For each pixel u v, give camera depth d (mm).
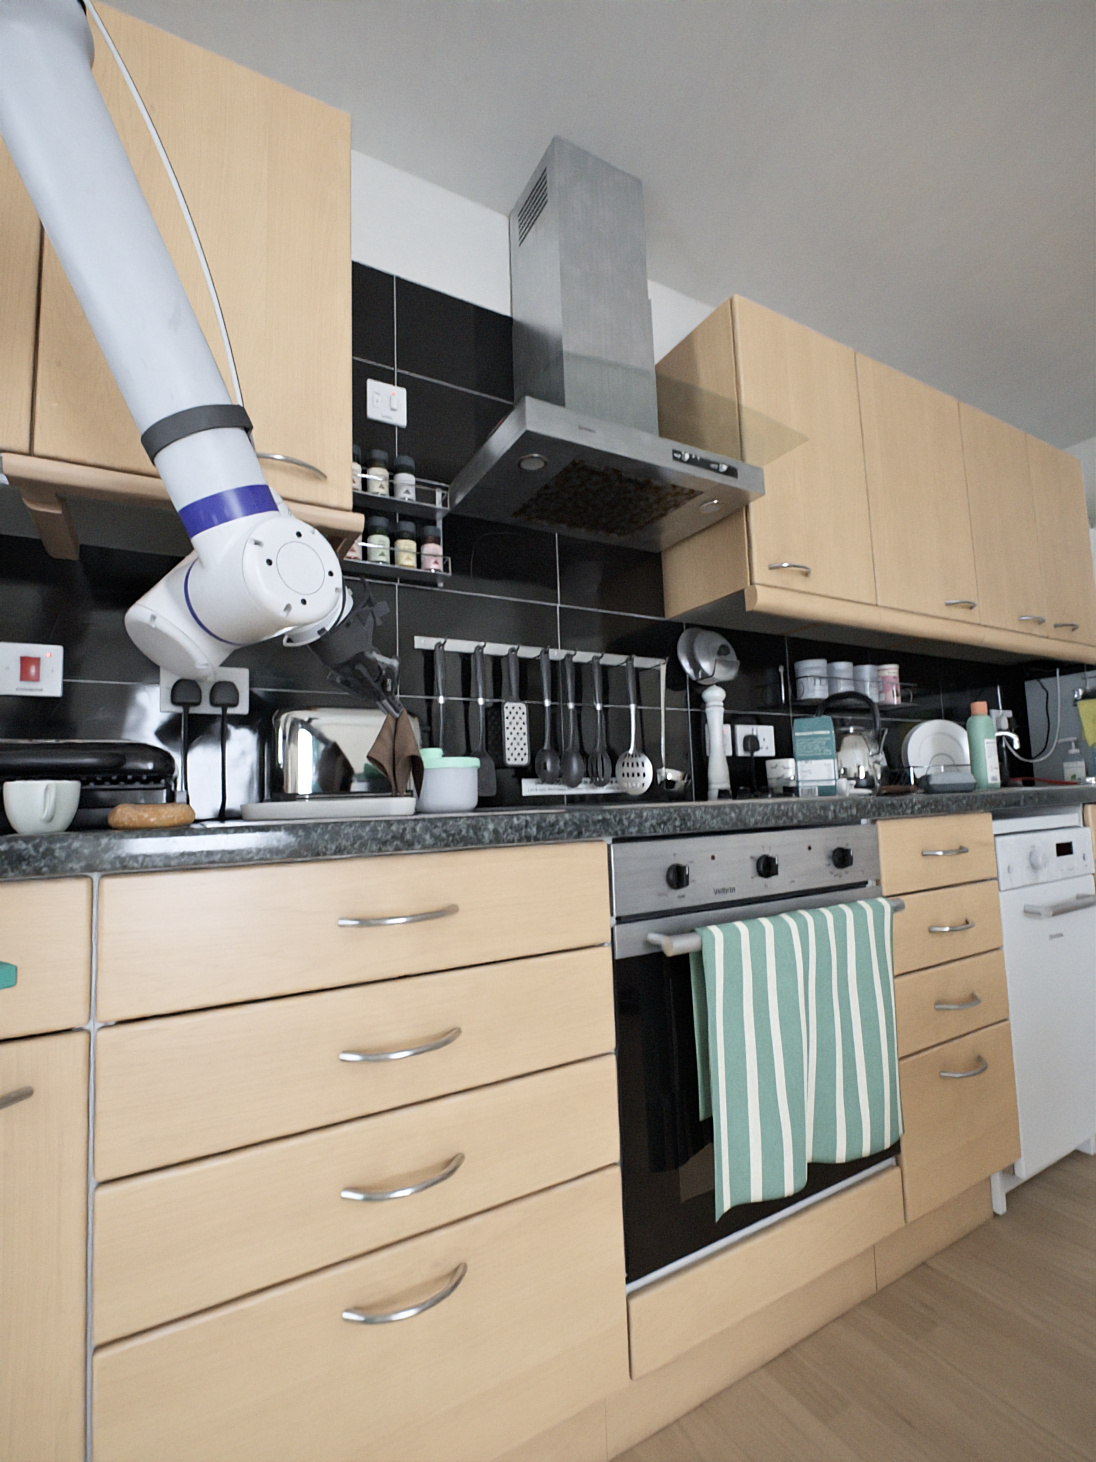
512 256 1637
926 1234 1288
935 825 1311
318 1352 687
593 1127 872
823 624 1899
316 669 1321
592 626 1661
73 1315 593
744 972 930
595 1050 885
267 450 1009
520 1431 784
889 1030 1059
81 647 1131
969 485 2020
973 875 1360
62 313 893
